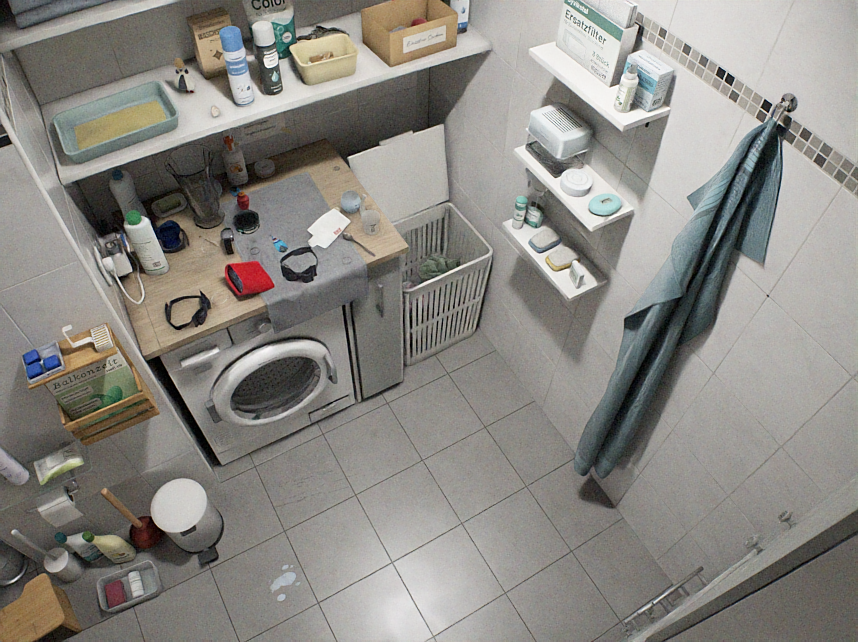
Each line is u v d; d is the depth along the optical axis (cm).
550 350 244.0
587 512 244.9
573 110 174.8
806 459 147.2
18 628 195.1
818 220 120.5
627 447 221.0
